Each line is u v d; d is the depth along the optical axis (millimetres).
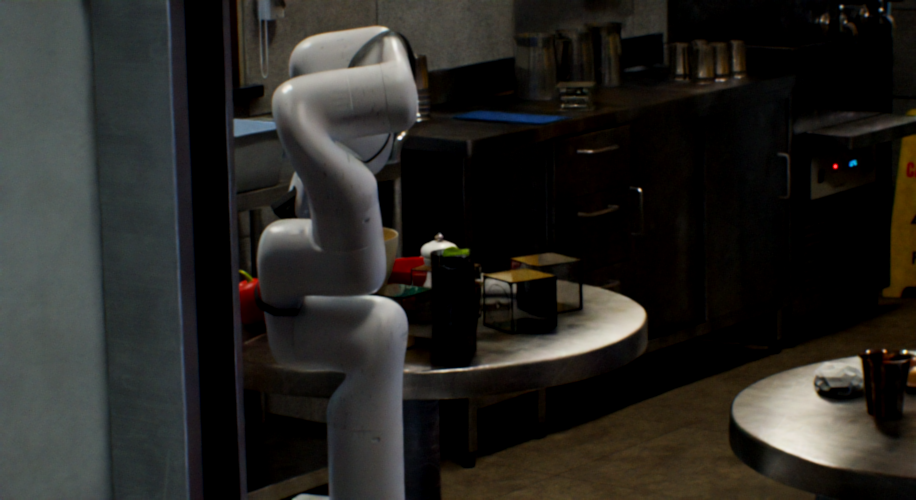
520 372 3671
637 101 7420
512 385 3668
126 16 1709
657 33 8228
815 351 8172
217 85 1738
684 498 6605
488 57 7600
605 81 7746
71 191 1750
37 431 1746
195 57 1746
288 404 7060
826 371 3440
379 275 3264
